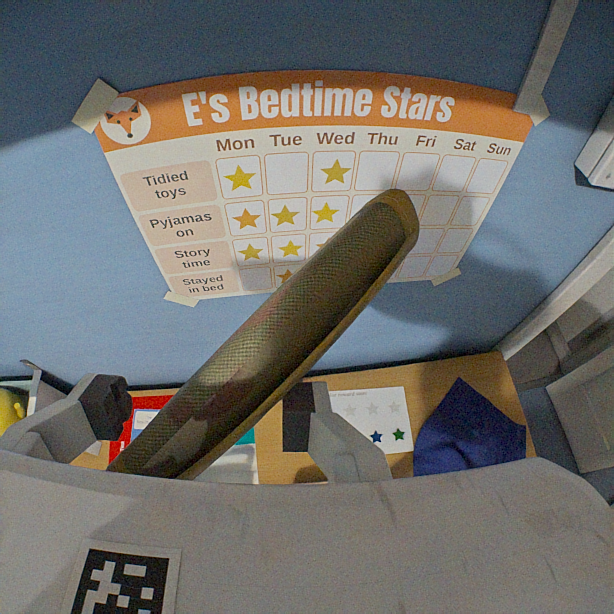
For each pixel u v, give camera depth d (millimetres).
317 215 242
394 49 137
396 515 51
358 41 133
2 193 168
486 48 132
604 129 161
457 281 348
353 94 160
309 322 101
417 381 501
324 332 108
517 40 125
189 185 202
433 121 177
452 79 152
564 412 1163
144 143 168
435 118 175
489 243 293
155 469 86
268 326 95
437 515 51
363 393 489
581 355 1194
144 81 136
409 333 452
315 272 100
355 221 108
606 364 925
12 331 319
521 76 145
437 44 133
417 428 461
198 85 144
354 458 73
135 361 428
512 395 485
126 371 455
